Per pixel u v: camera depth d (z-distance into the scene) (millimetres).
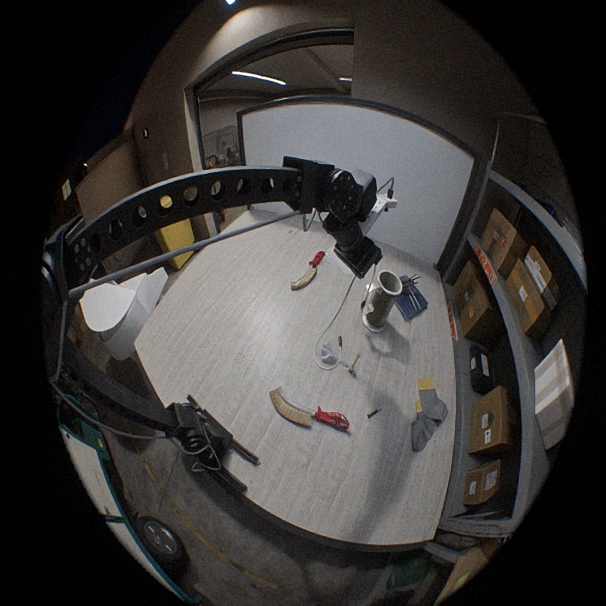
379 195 310
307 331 643
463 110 366
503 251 444
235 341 600
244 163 1014
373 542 204
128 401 109
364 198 255
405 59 347
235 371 532
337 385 526
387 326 664
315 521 269
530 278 236
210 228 2249
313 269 815
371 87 613
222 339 600
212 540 396
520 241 311
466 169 472
